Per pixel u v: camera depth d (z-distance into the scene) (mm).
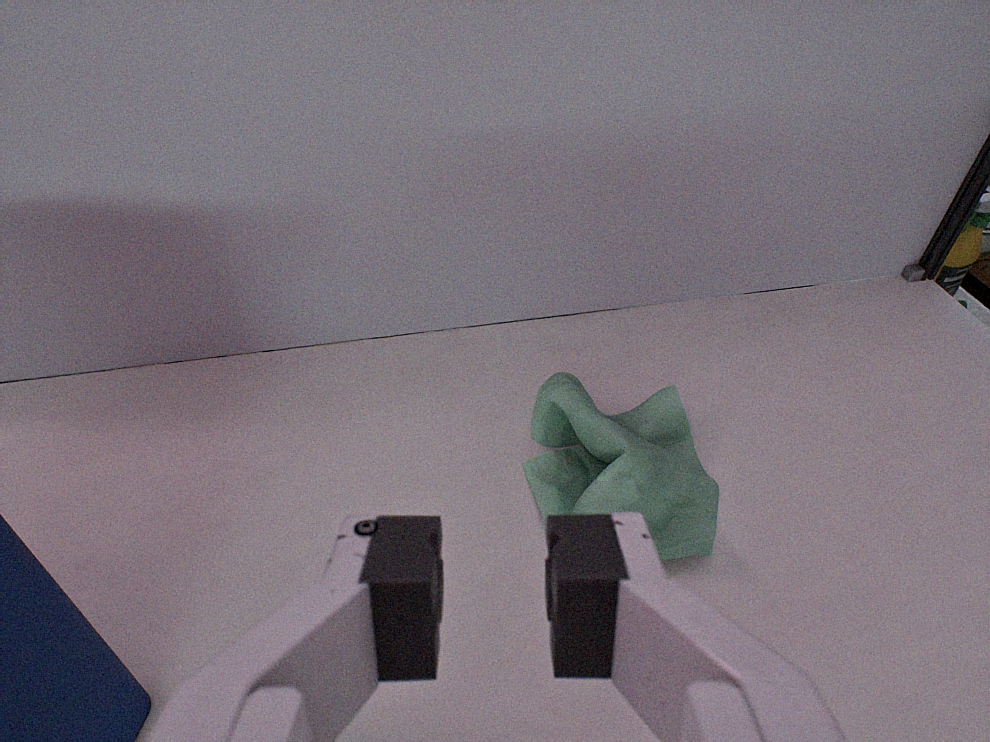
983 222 1230
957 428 712
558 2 588
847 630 547
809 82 691
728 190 765
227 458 671
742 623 550
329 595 82
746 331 828
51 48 536
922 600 567
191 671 516
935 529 619
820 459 679
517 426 707
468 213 717
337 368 770
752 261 849
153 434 693
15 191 607
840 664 526
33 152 587
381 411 721
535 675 517
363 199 681
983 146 793
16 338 712
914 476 664
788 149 743
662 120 687
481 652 529
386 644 89
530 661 525
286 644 74
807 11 639
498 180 697
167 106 583
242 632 539
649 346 805
